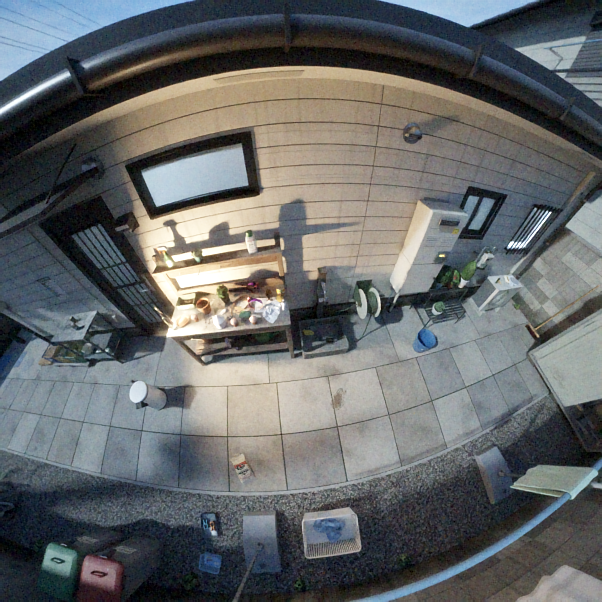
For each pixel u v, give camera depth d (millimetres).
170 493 1341
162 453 1600
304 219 1560
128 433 1683
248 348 2246
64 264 1335
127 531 1020
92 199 993
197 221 1412
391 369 2228
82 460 1369
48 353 2194
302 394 2106
